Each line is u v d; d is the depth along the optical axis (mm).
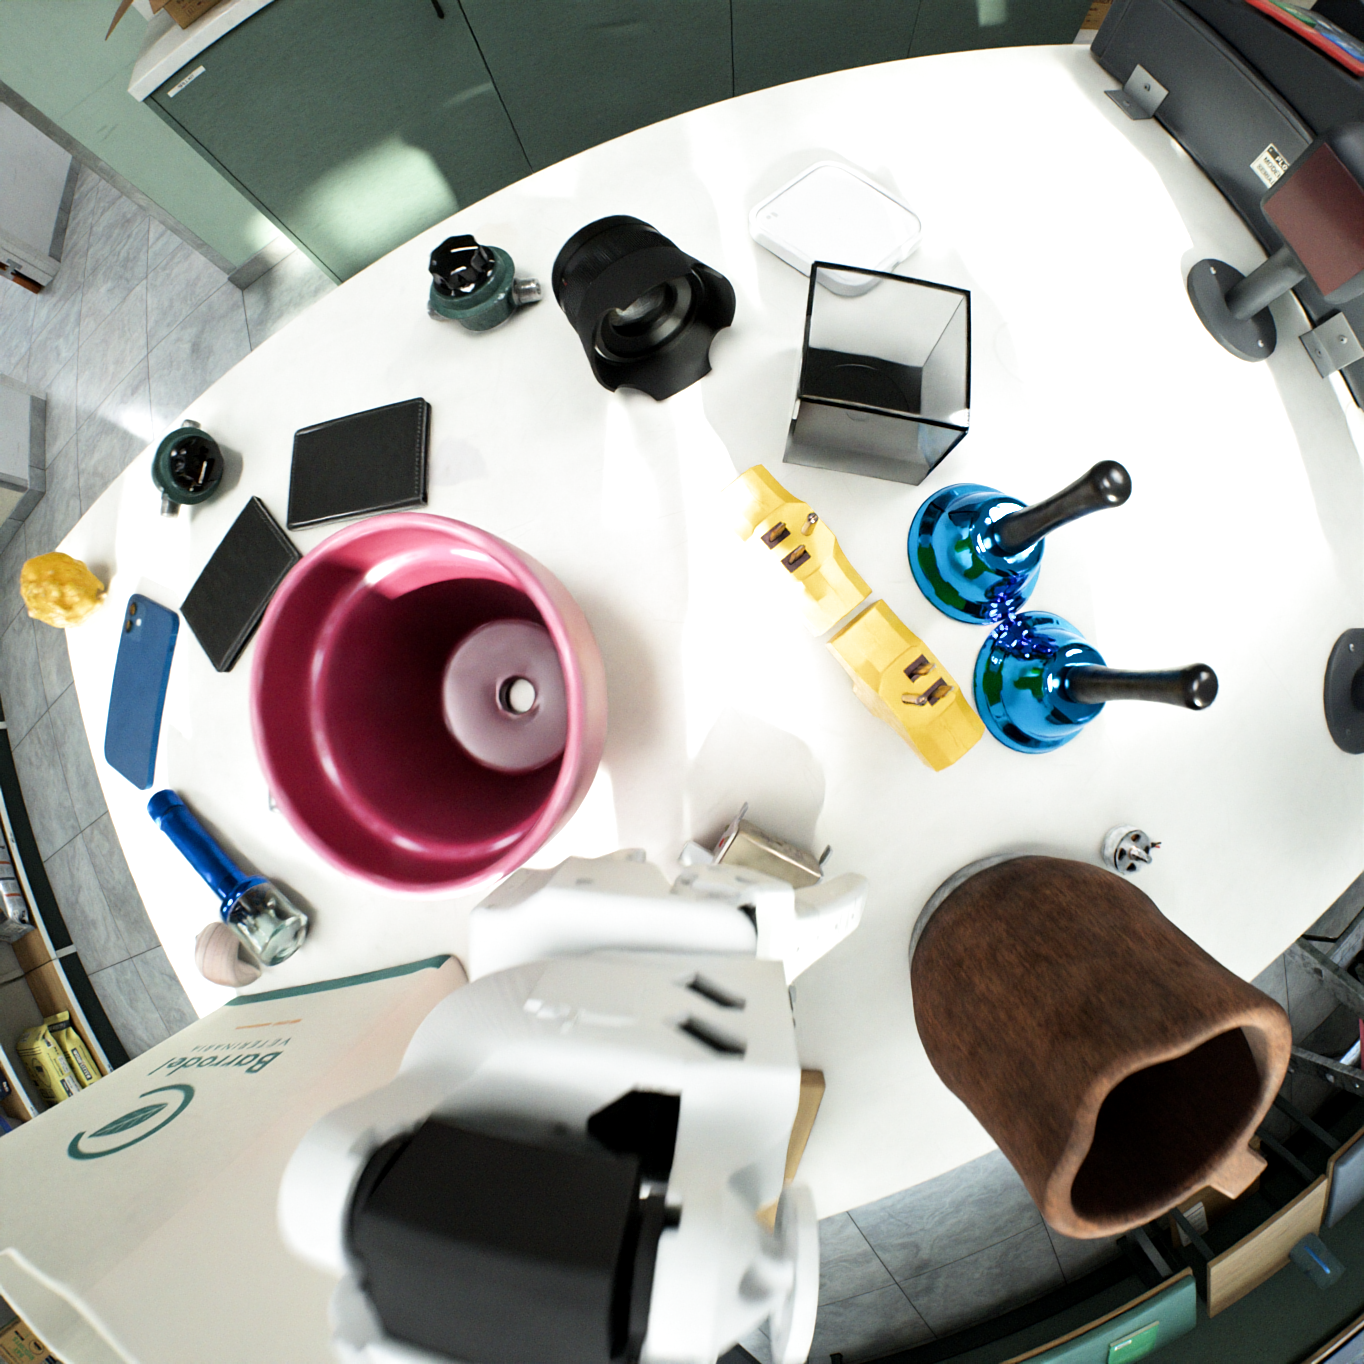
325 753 220
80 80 491
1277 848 264
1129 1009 128
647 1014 84
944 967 215
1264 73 173
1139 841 262
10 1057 1005
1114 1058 111
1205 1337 542
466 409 320
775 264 309
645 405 311
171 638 328
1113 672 209
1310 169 141
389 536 196
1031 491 291
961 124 303
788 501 244
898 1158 278
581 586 309
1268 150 212
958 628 292
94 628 345
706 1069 71
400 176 1016
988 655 281
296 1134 145
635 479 309
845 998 288
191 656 332
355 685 241
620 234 243
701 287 269
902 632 242
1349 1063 733
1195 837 272
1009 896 215
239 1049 216
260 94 636
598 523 310
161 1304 58
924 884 287
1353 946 767
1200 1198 871
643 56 954
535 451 315
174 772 331
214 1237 89
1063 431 290
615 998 88
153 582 339
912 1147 278
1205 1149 116
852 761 294
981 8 948
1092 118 294
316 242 1061
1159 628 281
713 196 314
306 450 319
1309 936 870
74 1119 135
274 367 337
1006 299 296
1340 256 157
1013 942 190
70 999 1226
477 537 181
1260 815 267
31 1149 103
